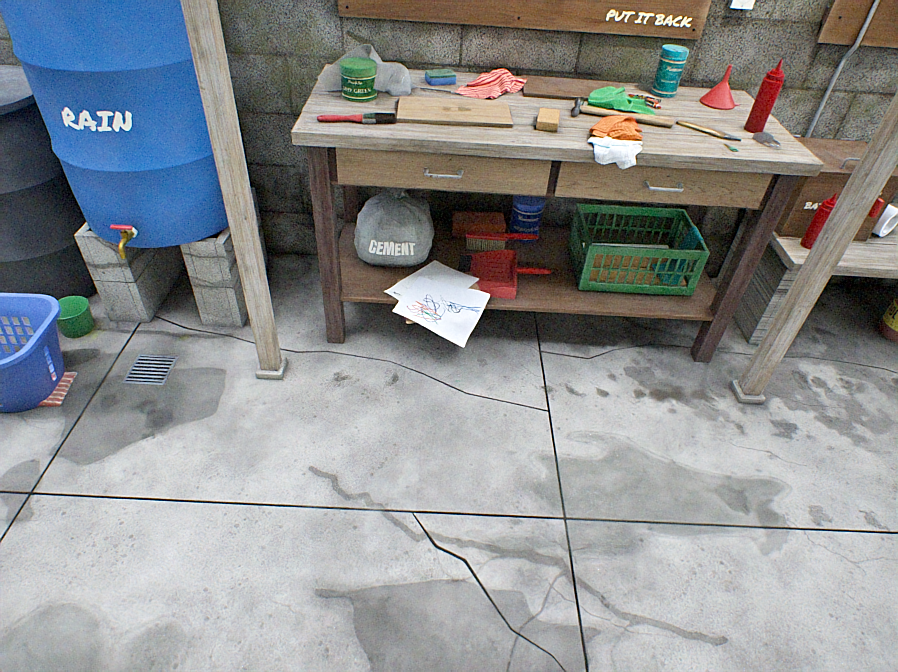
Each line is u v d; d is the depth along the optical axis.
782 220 2.092
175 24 1.568
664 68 1.928
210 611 1.421
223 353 2.096
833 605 1.516
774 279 2.132
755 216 1.821
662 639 1.429
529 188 1.732
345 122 1.674
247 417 1.882
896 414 2.048
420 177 1.715
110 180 1.732
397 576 1.513
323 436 1.841
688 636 1.438
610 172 1.694
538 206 2.255
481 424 1.913
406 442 1.841
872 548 1.647
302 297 2.363
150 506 1.624
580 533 1.634
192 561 1.513
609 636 1.428
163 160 1.729
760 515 1.709
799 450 1.902
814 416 2.020
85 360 2.032
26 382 1.772
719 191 1.726
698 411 2.009
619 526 1.658
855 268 1.990
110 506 1.617
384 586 1.491
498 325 2.297
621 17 1.929
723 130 1.789
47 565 1.483
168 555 1.521
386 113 1.705
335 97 1.819
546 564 1.560
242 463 1.748
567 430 1.913
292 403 1.937
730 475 1.812
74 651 1.336
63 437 1.783
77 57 1.504
